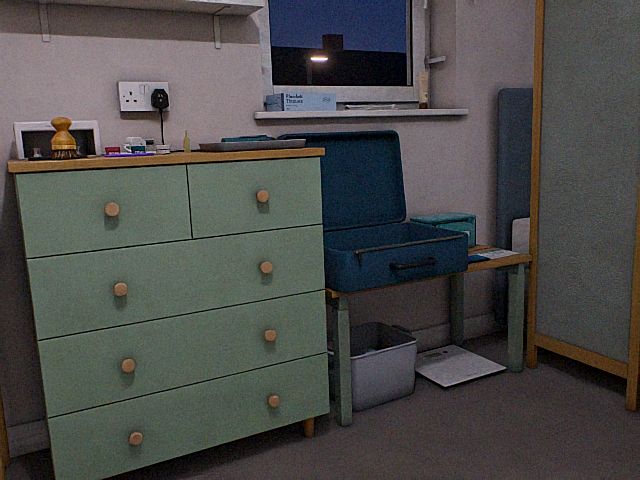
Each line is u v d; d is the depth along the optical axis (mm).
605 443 1687
